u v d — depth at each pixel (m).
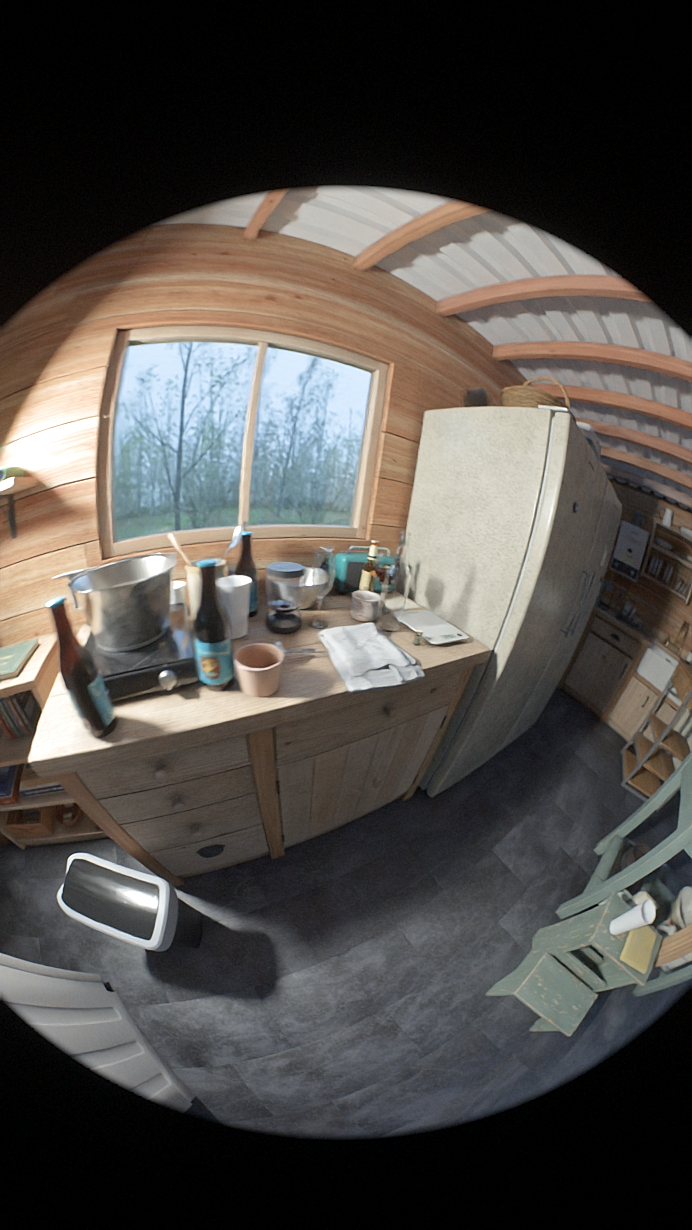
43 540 0.505
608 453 1.172
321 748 0.733
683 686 0.989
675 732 1.180
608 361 0.337
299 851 1.070
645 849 0.666
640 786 1.250
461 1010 0.442
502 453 0.666
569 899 0.779
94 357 0.265
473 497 0.822
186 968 0.524
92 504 0.555
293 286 0.360
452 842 1.145
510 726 1.409
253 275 0.279
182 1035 0.259
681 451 0.492
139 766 0.471
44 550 0.522
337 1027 0.418
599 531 0.874
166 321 0.303
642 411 0.473
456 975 0.588
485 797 1.373
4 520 0.376
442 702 0.939
